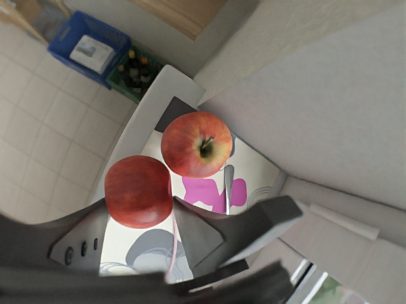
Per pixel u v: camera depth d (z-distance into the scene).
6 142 0.663
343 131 0.064
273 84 0.068
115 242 0.149
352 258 0.089
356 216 0.117
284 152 0.152
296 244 0.147
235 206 0.202
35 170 0.781
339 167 0.102
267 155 0.202
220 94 0.110
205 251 0.073
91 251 0.065
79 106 0.870
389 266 0.060
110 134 0.979
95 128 0.934
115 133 0.992
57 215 0.868
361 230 0.091
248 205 0.210
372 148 0.057
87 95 0.881
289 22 0.058
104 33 0.809
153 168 0.110
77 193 0.924
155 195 0.100
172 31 0.600
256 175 0.208
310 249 0.130
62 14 0.621
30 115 0.729
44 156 0.804
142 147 0.153
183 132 0.108
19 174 0.727
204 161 0.116
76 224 0.052
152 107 0.152
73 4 0.569
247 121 0.132
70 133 0.868
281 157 0.174
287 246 0.157
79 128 0.890
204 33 0.535
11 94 0.639
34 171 0.778
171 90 0.156
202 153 0.120
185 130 0.108
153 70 1.003
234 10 0.372
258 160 0.206
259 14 0.148
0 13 0.376
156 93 0.151
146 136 0.153
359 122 0.051
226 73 0.123
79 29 0.692
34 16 0.529
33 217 0.785
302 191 0.198
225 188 0.187
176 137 0.108
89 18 0.620
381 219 0.092
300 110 0.074
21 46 0.606
